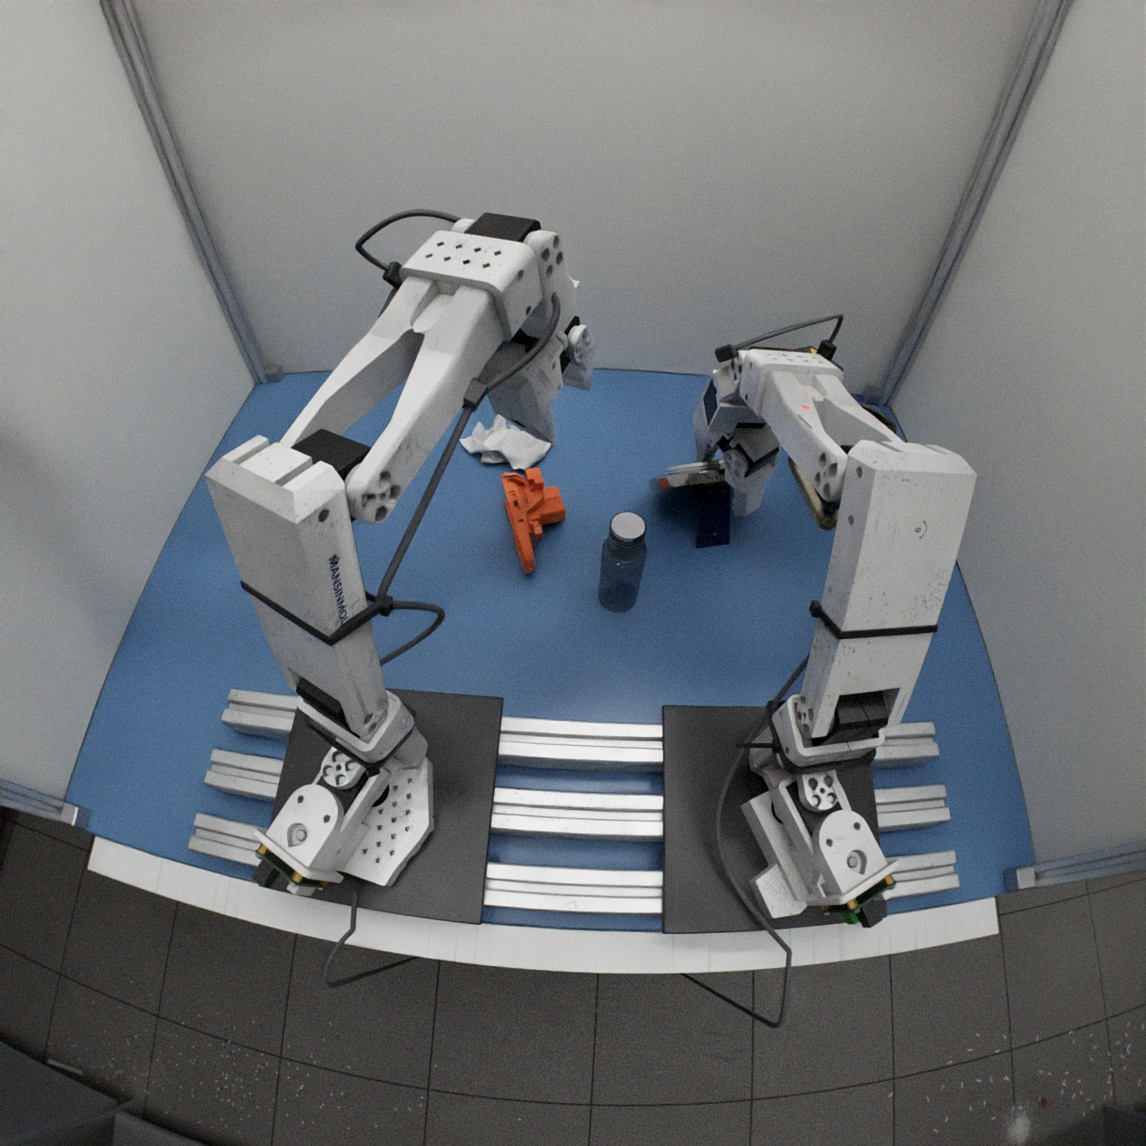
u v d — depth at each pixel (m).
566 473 0.556
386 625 0.461
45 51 0.226
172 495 0.517
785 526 0.522
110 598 0.431
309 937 1.008
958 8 0.264
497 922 0.336
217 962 0.952
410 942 0.328
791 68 0.341
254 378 0.647
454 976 0.983
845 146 0.393
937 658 0.441
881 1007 0.910
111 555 0.430
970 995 0.896
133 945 0.944
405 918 0.337
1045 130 0.293
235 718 0.380
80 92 0.272
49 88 0.244
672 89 0.373
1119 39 0.197
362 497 0.184
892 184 0.414
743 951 0.324
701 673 0.438
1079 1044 0.779
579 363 0.324
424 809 0.330
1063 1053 0.776
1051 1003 0.849
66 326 0.337
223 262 0.513
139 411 0.448
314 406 0.197
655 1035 0.915
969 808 0.366
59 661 0.365
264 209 0.468
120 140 0.332
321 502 0.162
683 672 0.439
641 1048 0.901
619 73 0.364
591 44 0.344
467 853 0.329
